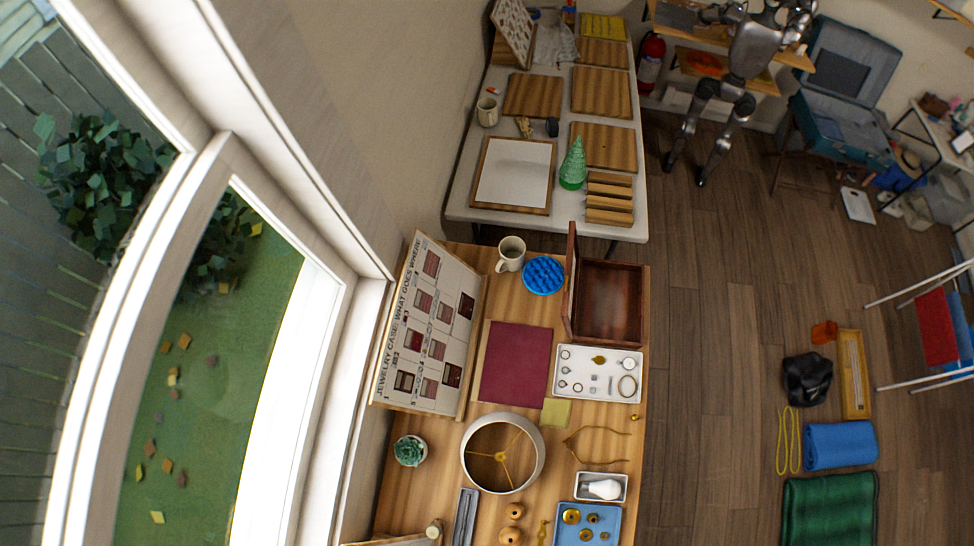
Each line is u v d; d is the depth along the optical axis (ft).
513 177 4.220
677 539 4.437
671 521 4.570
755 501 4.571
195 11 0.827
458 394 3.190
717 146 6.164
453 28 3.525
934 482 4.111
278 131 1.404
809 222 6.784
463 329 3.358
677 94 7.467
